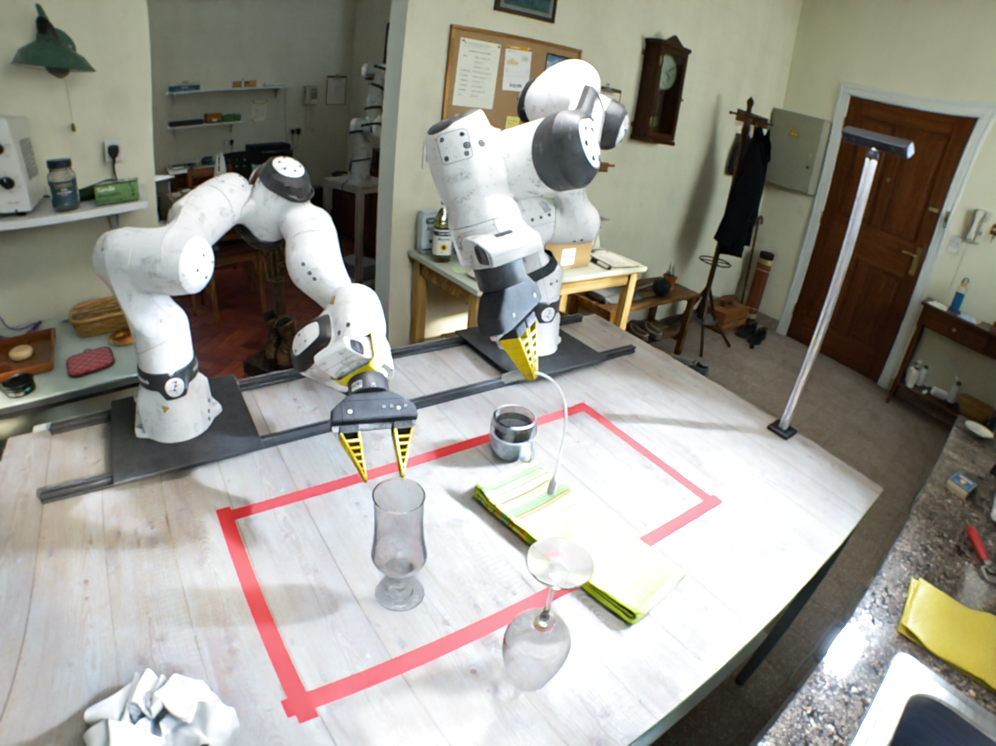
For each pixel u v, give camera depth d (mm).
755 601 761
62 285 1475
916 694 550
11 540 645
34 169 1185
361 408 768
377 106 3212
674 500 970
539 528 855
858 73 3093
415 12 1810
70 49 1097
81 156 1345
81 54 1220
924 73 2758
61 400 1143
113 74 1295
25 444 835
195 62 4145
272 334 2627
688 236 3609
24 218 1091
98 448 874
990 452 1144
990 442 1195
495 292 644
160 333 810
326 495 881
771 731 515
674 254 3599
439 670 624
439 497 915
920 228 3063
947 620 648
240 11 4148
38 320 1462
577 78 780
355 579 736
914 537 834
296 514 831
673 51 2554
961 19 2559
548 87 755
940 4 2612
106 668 518
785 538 894
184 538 739
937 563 772
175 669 545
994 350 2627
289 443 988
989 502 944
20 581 591
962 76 2611
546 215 1213
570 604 742
